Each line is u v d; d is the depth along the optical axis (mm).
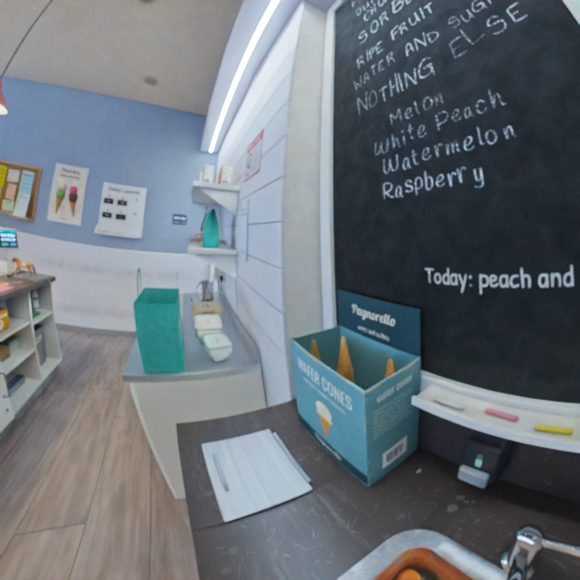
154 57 1709
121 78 1828
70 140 1598
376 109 659
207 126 2229
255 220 936
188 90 2361
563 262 259
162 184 2435
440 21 509
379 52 688
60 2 649
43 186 1252
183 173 2657
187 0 1245
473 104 425
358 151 696
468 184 414
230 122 2202
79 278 1390
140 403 375
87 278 1469
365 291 581
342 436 294
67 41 1014
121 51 1473
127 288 1805
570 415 148
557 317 242
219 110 1950
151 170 2364
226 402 597
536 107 325
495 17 390
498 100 383
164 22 1366
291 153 780
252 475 201
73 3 742
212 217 1219
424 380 372
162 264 2201
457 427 283
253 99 1418
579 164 263
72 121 1627
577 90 268
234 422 369
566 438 112
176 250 2375
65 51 1097
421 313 439
